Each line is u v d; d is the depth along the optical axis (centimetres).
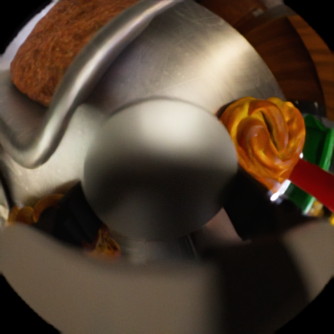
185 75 8.5
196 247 8.0
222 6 39.6
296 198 48.0
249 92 9.8
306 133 39.9
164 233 6.2
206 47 7.5
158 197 5.2
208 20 5.9
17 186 8.0
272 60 32.1
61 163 9.1
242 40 7.0
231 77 9.0
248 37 29.0
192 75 8.5
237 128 8.1
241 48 7.6
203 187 5.4
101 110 8.4
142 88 8.4
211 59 8.0
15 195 8.2
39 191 9.3
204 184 5.4
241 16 45.2
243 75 9.0
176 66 8.0
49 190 9.7
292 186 51.2
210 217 6.4
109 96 8.1
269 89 9.9
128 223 5.5
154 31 6.2
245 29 27.9
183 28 6.3
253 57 8.1
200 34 6.8
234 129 8.2
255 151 8.3
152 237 6.2
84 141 8.9
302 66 17.3
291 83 34.0
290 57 19.8
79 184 5.4
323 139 26.4
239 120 7.9
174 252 6.9
